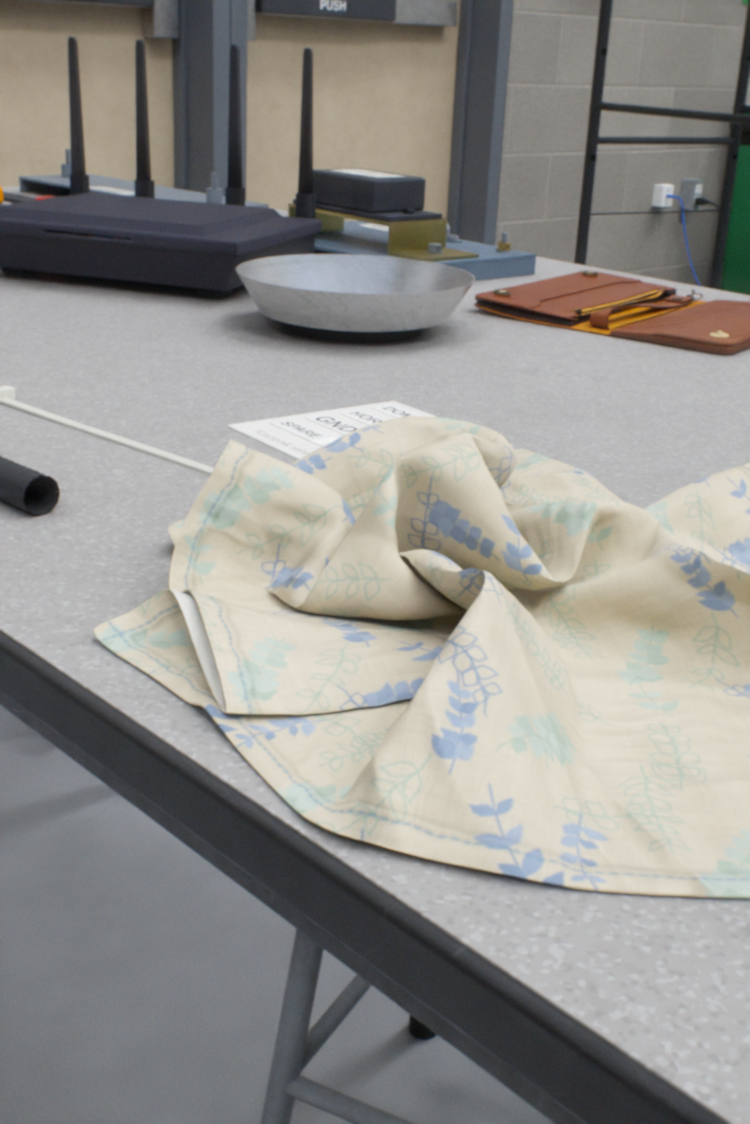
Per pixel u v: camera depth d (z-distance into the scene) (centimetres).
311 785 32.3
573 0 402.4
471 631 33.3
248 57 349.0
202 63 327.9
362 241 109.7
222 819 32.3
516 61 394.1
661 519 45.4
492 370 75.3
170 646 39.3
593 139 321.5
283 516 43.4
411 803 30.3
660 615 39.8
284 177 368.9
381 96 383.3
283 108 361.5
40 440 58.8
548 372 75.4
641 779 33.2
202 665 36.8
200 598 38.7
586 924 27.8
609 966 26.6
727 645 39.2
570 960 26.7
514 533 40.7
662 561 39.2
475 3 389.9
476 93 397.4
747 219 474.4
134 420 62.5
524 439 62.2
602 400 69.9
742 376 76.6
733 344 81.5
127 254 90.7
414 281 88.5
